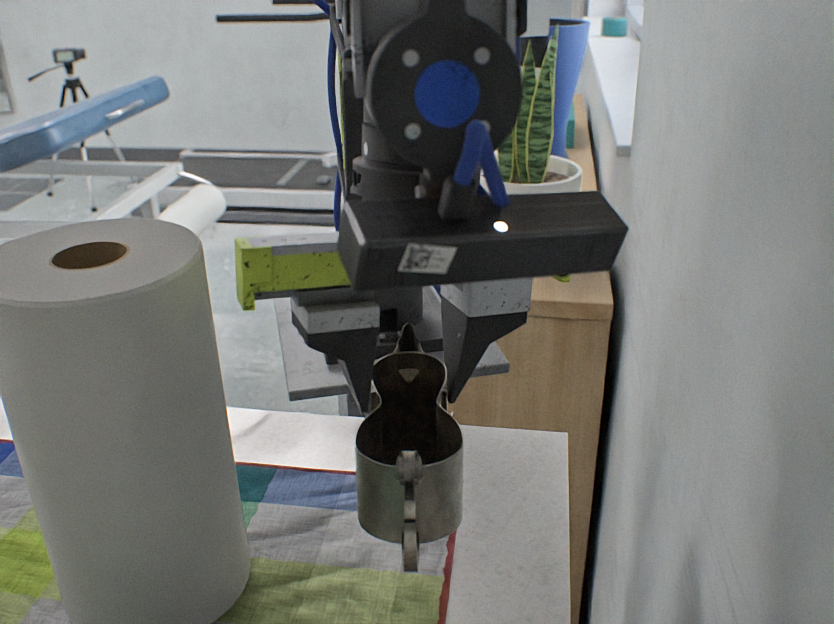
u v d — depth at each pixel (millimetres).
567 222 343
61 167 2415
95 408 396
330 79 710
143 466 418
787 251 422
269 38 4296
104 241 439
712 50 642
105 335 381
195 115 4555
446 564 532
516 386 1270
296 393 778
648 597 813
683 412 689
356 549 546
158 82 2253
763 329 460
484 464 630
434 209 331
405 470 373
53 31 4462
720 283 576
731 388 527
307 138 4513
